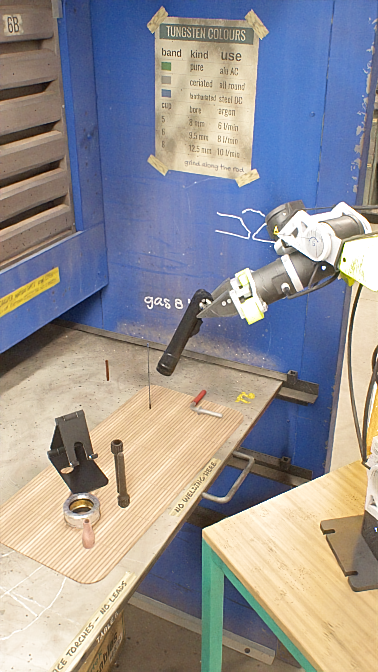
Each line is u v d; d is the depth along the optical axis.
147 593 2.005
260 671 1.822
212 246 1.385
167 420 1.296
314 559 0.933
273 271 0.951
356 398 3.021
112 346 1.573
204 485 1.133
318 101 1.161
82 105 1.319
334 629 0.832
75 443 1.207
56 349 1.563
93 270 1.480
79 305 1.630
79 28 1.261
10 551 1.004
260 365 1.457
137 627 1.951
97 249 1.476
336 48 1.107
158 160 1.356
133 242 1.474
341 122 1.154
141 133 1.349
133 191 1.417
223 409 1.328
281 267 0.947
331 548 0.947
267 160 1.250
